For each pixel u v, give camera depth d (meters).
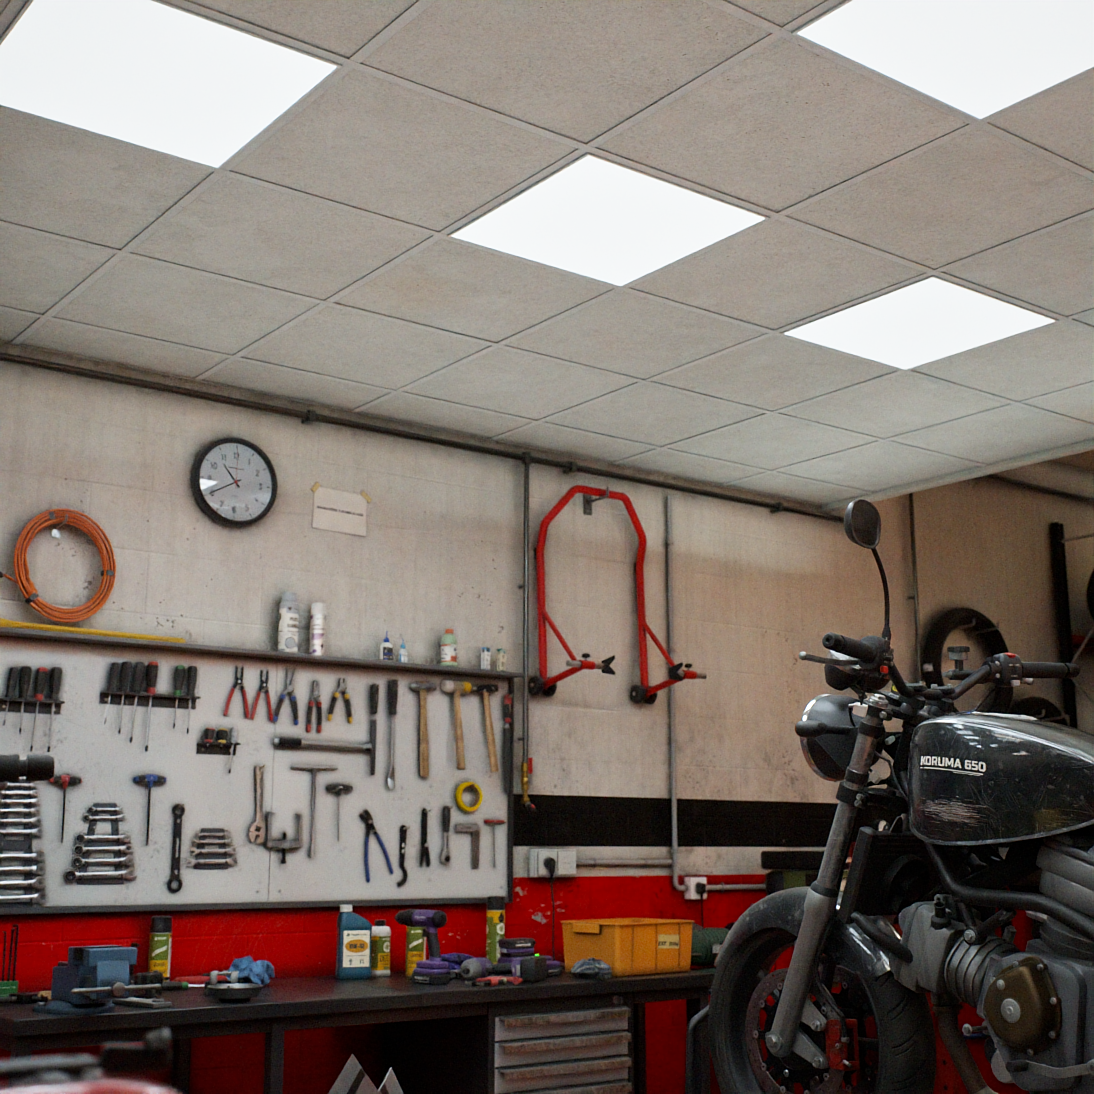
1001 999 2.667
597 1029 4.706
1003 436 5.623
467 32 2.851
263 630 4.959
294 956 4.839
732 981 3.318
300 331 4.492
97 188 3.524
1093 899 2.634
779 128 3.231
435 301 4.249
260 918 4.789
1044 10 2.763
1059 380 4.955
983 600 7.358
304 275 4.055
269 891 4.799
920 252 3.898
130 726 4.608
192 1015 3.886
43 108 3.130
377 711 5.122
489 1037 4.459
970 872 6.931
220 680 4.813
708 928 5.524
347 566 5.194
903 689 2.984
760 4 2.756
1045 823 2.676
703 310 4.306
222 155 3.341
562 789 5.604
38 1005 3.805
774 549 6.512
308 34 2.860
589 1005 4.702
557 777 5.599
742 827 6.131
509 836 5.386
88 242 3.830
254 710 4.854
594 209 3.621
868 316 4.344
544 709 5.613
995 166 3.407
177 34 2.846
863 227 3.742
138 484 4.774
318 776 4.971
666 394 5.111
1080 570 7.910
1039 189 3.527
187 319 4.390
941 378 4.938
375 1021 4.242
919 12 2.770
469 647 5.451
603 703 5.791
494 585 5.564
